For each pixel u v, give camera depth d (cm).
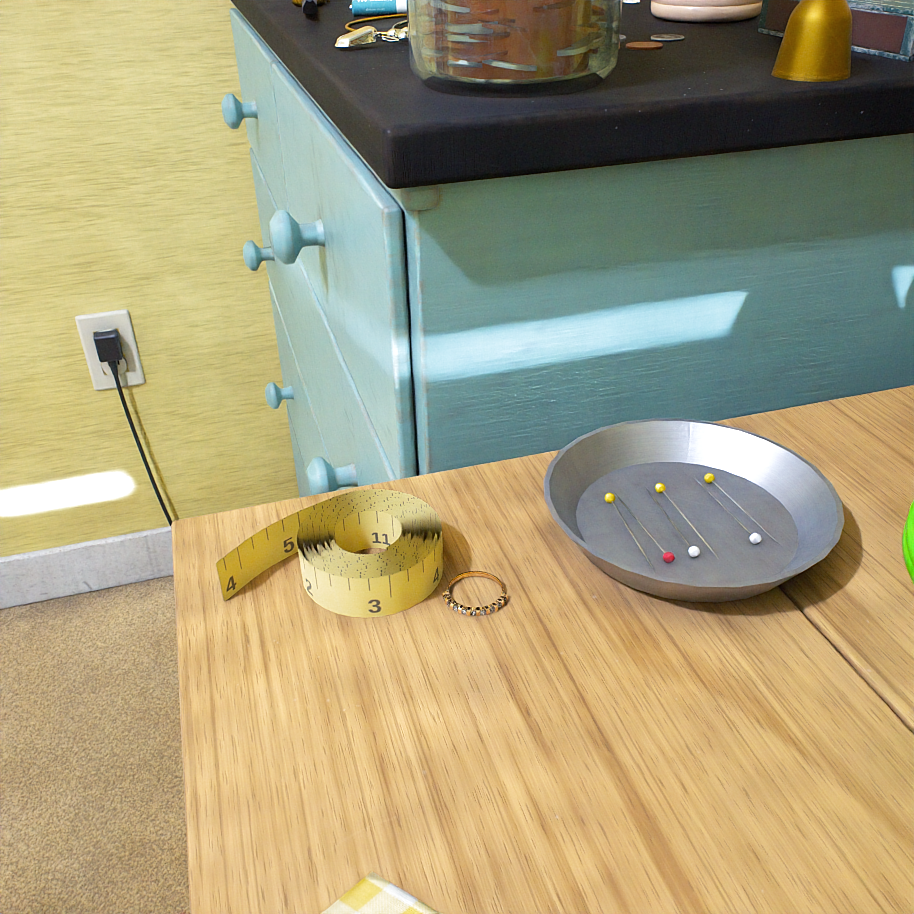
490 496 33.7
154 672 127.3
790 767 23.1
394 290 39.4
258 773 23.4
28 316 118.8
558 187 37.5
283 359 117.7
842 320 45.6
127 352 124.6
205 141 113.8
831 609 28.0
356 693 25.6
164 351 126.6
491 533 31.7
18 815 108.1
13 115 106.3
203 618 28.4
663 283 41.4
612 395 43.9
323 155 50.9
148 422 131.6
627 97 36.1
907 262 44.9
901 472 34.3
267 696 25.6
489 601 28.8
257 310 127.4
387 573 27.7
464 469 35.3
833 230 42.6
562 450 33.1
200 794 22.9
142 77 108.1
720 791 22.6
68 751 116.0
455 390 41.2
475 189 36.5
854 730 24.1
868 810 22.0
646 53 45.0
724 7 52.5
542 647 27.0
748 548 30.0
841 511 29.5
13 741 117.6
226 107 88.0
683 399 45.4
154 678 126.4
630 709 24.9
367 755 23.8
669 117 35.7
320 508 30.7
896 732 24.0
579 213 38.4
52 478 131.9
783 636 27.1
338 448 70.8
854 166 41.1
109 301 120.8
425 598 28.9
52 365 123.1
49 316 119.6
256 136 95.8
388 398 44.1
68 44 104.1
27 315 118.7
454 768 23.4
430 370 40.3
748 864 20.9
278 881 20.8
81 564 139.2
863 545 30.7
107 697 123.6
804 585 29.0
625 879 20.7
